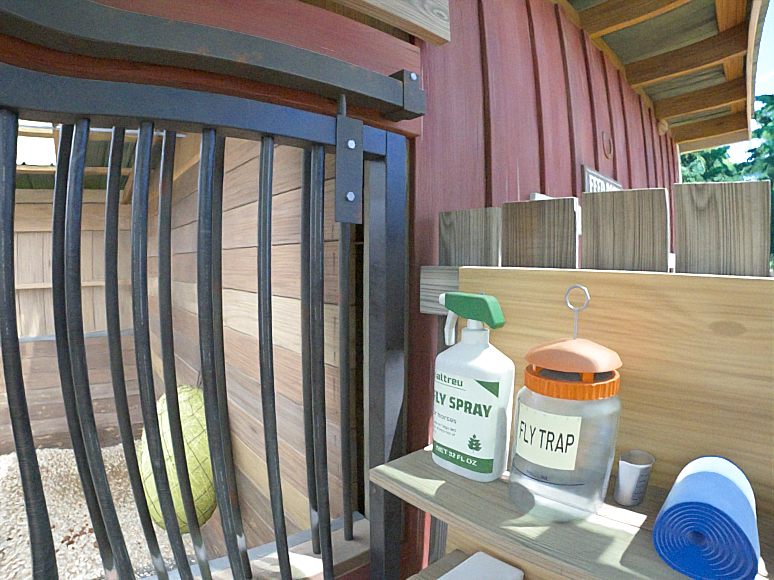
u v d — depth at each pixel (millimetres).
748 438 359
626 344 488
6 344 332
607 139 1546
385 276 674
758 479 350
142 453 1331
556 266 649
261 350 557
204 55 449
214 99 468
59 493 2452
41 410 2773
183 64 462
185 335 1980
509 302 626
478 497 472
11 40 344
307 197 717
